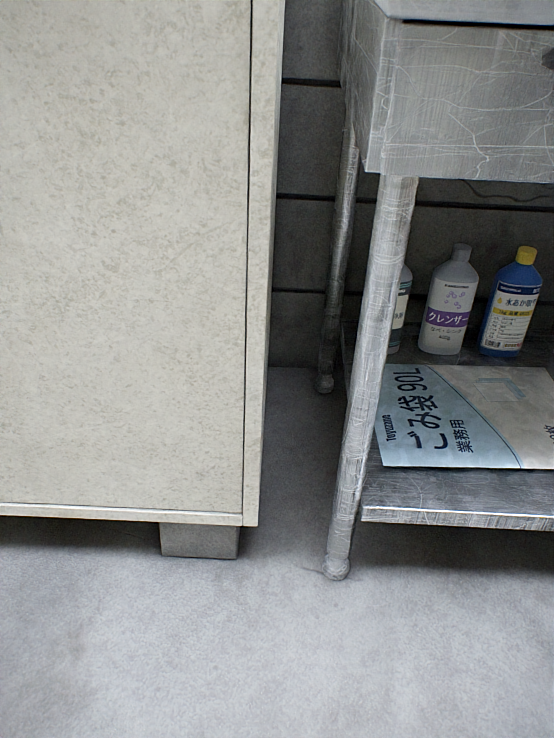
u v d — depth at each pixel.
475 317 1.316
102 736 0.759
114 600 0.908
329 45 1.021
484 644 0.880
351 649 0.864
